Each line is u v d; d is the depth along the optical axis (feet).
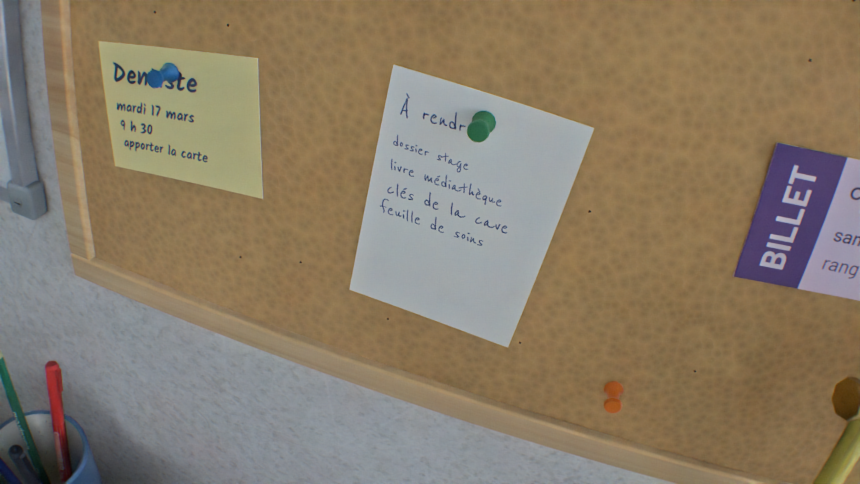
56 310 1.225
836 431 0.777
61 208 1.057
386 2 0.670
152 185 0.903
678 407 0.832
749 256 0.692
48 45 0.810
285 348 0.968
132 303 1.124
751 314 0.730
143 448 1.398
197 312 0.989
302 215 0.848
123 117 0.852
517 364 0.872
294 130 0.785
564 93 0.666
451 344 0.887
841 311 0.690
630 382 0.833
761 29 0.571
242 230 0.893
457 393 0.918
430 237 0.804
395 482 1.160
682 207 0.690
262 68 0.753
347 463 1.172
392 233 0.818
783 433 0.804
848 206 0.625
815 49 0.562
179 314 1.006
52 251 1.129
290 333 0.965
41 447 1.300
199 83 0.786
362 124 0.754
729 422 0.820
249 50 0.746
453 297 0.841
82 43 0.811
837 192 0.622
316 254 0.875
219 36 0.747
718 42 0.591
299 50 0.728
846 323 0.696
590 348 0.823
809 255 0.668
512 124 0.698
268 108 0.779
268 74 0.755
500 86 0.683
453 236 0.794
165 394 1.243
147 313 1.125
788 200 0.645
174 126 0.833
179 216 0.917
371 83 0.724
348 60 0.717
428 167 0.755
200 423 1.257
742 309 0.730
